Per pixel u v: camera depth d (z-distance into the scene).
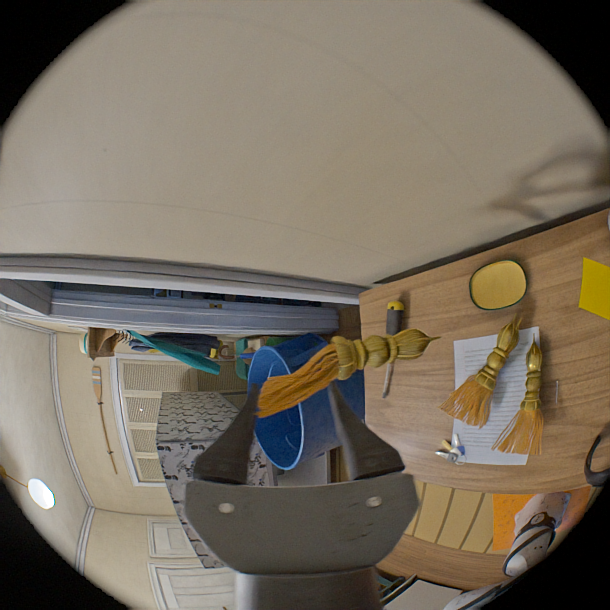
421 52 0.058
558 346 0.175
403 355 0.198
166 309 1.165
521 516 0.150
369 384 0.515
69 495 0.782
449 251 0.375
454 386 0.337
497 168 0.146
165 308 1.163
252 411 0.141
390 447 0.106
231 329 1.387
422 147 0.149
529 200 0.175
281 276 0.495
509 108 0.069
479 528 0.505
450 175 0.178
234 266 0.418
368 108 0.117
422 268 0.473
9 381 0.539
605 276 0.090
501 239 0.302
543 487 0.107
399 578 0.667
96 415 1.836
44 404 1.144
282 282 0.494
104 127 0.083
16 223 0.097
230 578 0.932
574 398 0.126
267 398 0.174
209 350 1.760
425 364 0.397
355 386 1.006
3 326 0.567
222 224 0.271
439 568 0.508
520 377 0.230
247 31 0.051
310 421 0.805
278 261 0.410
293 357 0.952
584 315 0.133
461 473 0.273
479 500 0.620
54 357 1.602
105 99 0.059
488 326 0.295
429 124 0.121
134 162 0.134
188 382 2.736
